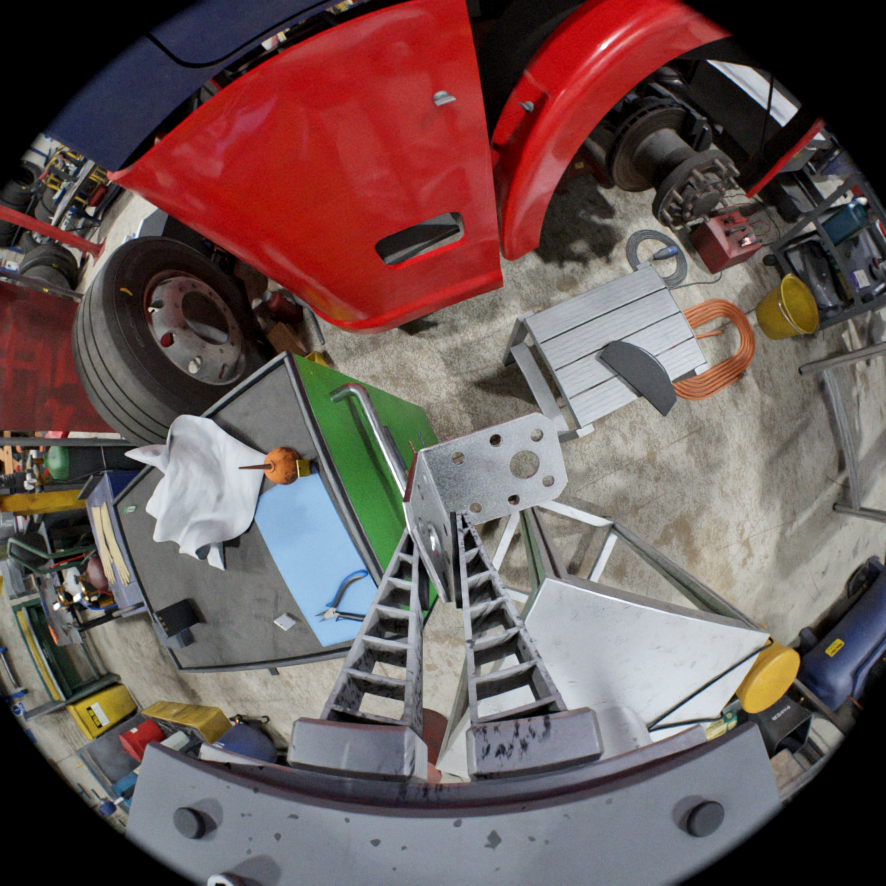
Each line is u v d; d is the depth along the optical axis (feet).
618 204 4.184
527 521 2.423
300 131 0.998
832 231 1.792
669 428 4.101
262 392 1.593
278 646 1.586
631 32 0.586
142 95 0.453
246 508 1.581
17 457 6.384
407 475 2.455
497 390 4.598
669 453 4.099
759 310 3.578
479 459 0.397
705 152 1.704
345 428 1.810
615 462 4.267
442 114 1.124
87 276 7.738
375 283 2.573
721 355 3.894
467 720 1.329
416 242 2.419
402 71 0.827
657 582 4.088
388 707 4.903
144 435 2.884
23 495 2.922
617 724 1.051
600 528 4.296
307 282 2.280
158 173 0.840
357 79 0.816
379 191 1.580
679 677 1.113
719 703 1.038
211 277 4.174
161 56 0.344
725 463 3.889
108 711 5.749
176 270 3.460
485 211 2.017
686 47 0.582
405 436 2.891
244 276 5.552
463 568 0.288
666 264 4.056
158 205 1.117
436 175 1.567
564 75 0.985
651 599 1.303
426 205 1.818
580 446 4.370
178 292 3.236
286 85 0.730
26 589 5.757
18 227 5.658
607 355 2.717
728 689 1.033
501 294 4.587
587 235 4.313
